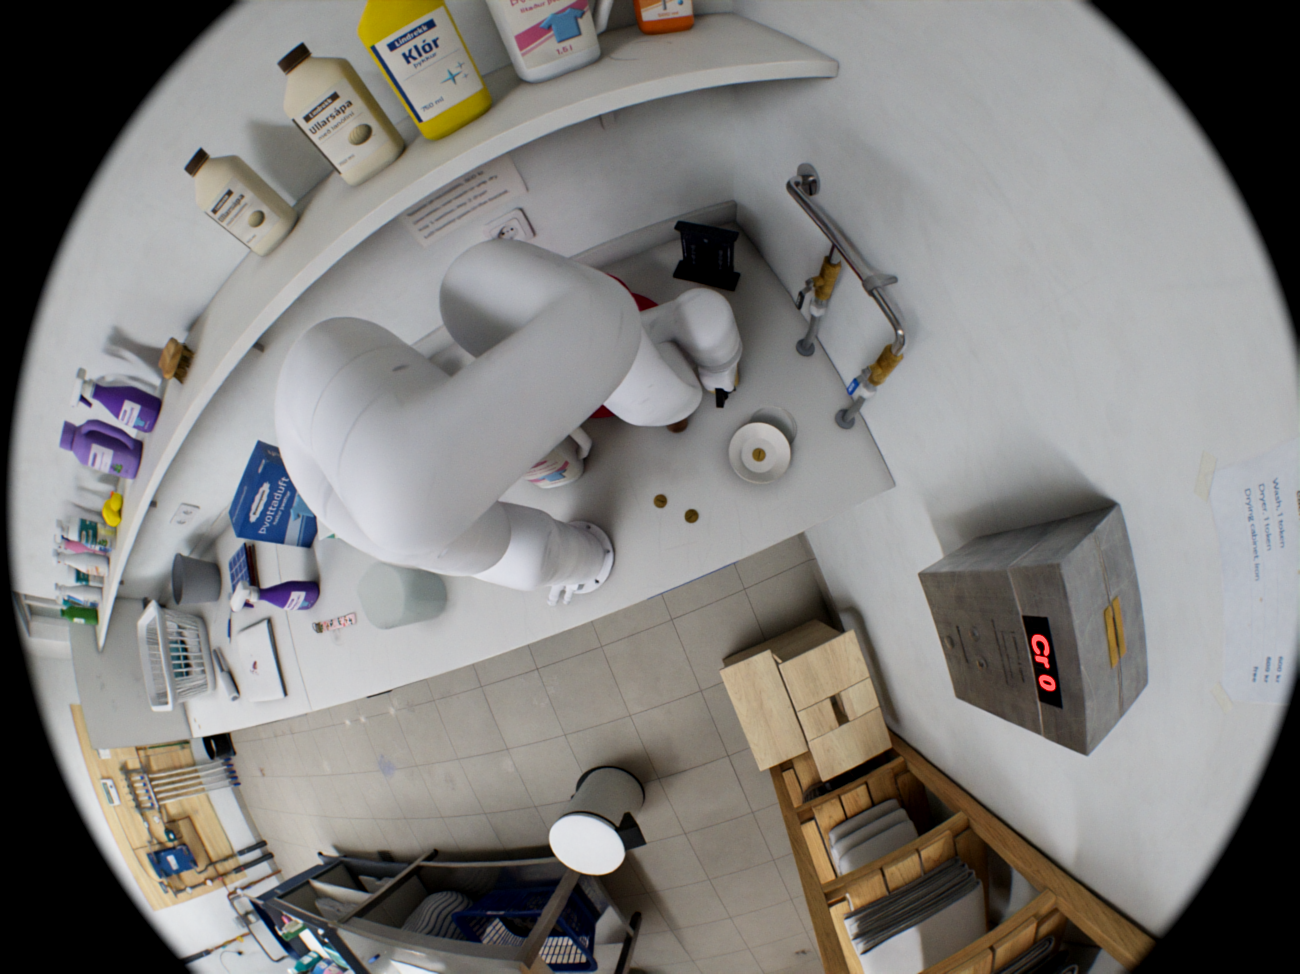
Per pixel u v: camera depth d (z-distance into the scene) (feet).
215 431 1.978
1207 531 0.354
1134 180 0.232
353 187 1.007
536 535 1.436
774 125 1.531
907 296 1.439
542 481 2.306
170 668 1.989
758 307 2.549
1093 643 0.667
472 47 0.904
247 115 0.487
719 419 2.454
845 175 1.339
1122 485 0.687
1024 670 0.947
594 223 2.369
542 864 4.153
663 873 4.551
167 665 1.937
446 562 1.009
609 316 0.668
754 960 3.997
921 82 0.641
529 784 4.997
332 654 2.530
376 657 2.477
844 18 0.637
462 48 0.653
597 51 0.908
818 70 0.898
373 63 0.718
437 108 0.824
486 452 0.569
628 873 4.600
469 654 2.401
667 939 4.273
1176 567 0.486
